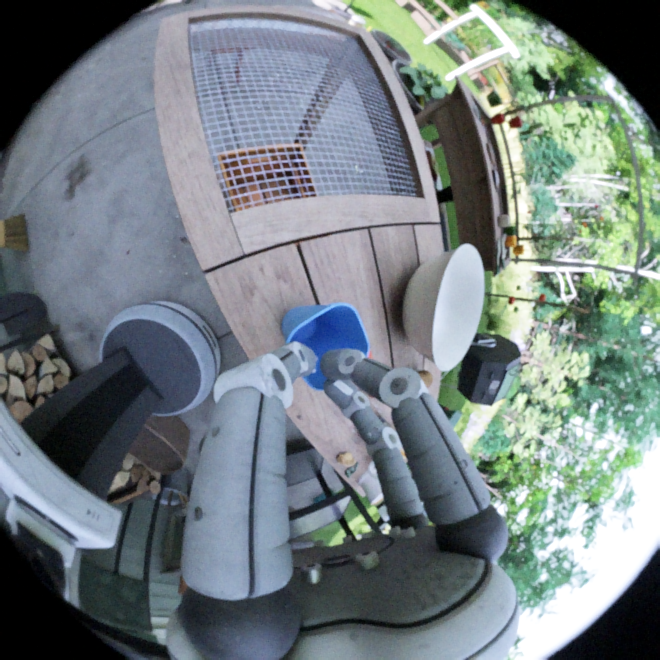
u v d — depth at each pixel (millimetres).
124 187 308
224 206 121
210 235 125
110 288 434
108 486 137
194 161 87
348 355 89
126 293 493
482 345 1253
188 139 73
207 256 130
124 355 394
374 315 260
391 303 271
